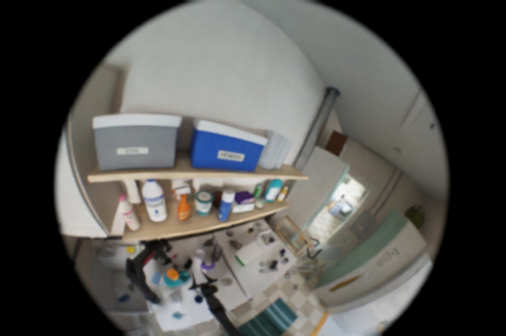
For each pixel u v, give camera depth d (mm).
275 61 377
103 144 102
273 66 400
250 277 699
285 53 344
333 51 203
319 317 749
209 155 366
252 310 902
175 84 264
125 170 191
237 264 774
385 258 521
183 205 481
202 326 495
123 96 137
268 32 200
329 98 688
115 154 147
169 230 435
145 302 278
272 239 1066
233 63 315
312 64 443
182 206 480
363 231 1331
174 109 339
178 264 572
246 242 1009
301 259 1987
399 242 412
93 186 114
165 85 240
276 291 1258
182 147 475
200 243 816
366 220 1313
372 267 641
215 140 344
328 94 680
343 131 1494
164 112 319
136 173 209
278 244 1107
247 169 505
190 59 211
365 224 1319
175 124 234
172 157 290
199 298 421
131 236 283
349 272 915
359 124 892
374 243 868
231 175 439
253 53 302
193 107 385
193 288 338
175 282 348
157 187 376
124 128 136
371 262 681
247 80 416
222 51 243
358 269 808
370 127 743
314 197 1145
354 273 837
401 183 765
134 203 424
